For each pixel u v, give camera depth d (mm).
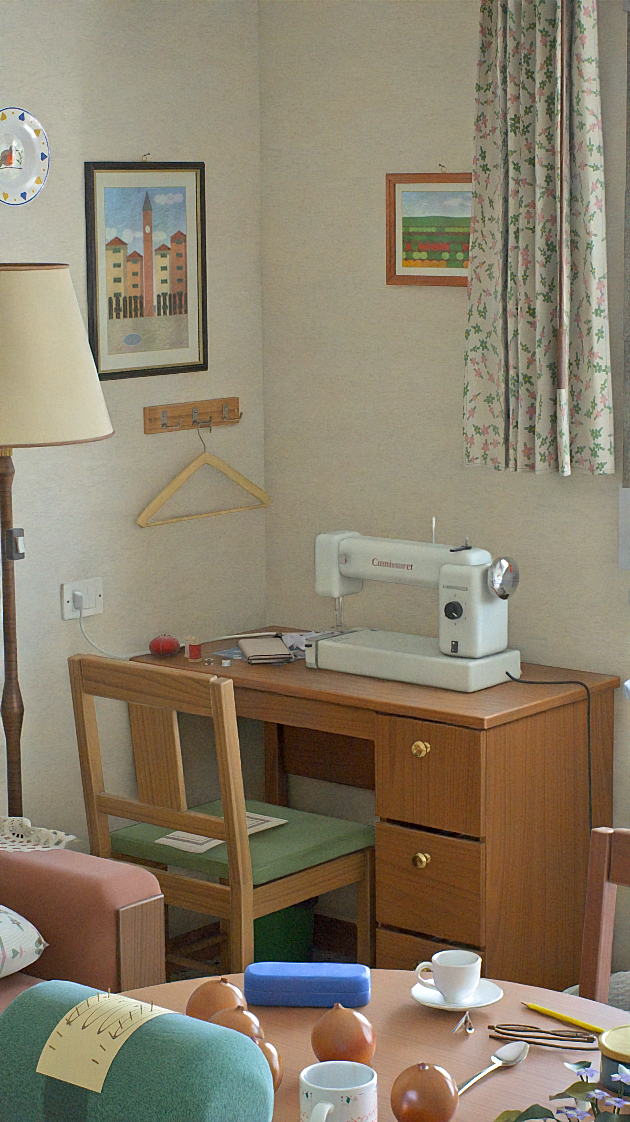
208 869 4606
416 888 4676
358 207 5186
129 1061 2277
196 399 5261
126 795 5206
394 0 5052
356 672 4898
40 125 4788
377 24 5089
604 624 4909
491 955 4618
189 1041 2271
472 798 4557
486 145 4830
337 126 5195
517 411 4837
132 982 4004
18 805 4631
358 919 4840
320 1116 2422
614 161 4751
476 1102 2651
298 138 5270
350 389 5265
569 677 4861
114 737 5160
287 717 4875
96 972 3985
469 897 4592
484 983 2993
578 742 4788
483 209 4849
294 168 5288
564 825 4776
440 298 5074
